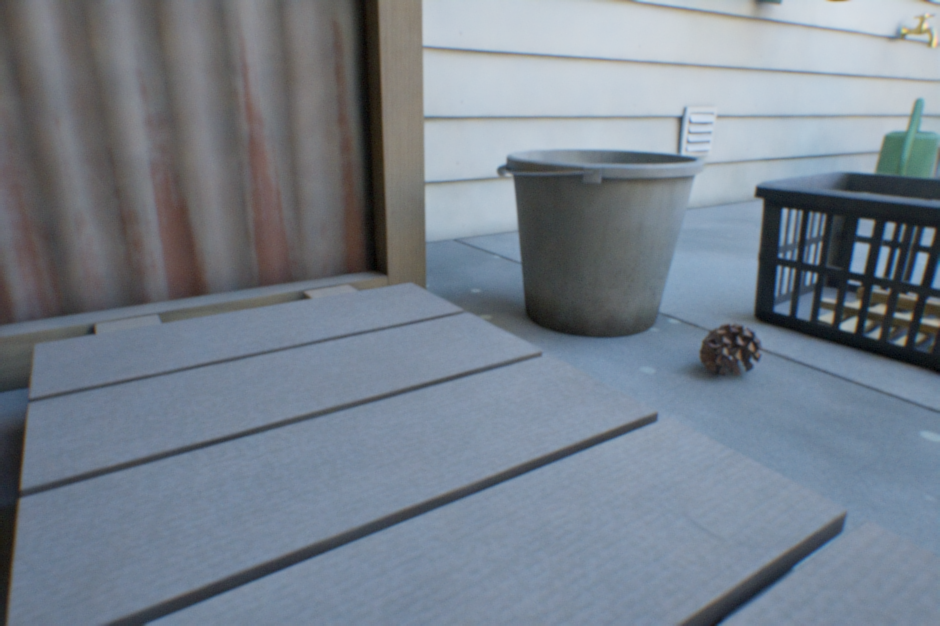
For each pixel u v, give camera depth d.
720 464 0.421
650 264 0.853
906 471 0.572
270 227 0.872
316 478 0.401
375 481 0.398
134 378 0.547
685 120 1.862
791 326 0.923
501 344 0.627
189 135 0.776
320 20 0.838
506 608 0.299
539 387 0.533
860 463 0.584
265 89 0.821
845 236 1.090
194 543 0.341
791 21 2.026
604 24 1.608
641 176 0.774
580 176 0.784
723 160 2.039
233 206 0.843
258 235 0.861
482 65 1.446
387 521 0.368
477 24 1.402
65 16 0.687
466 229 1.545
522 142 1.571
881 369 0.794
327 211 0.919
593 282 0.852
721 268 1.279
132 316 0.758
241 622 0.290
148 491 0.386
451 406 0.498
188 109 0.767
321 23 0.840
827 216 0.842
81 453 0.427
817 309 0.885
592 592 0.310
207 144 0.798
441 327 0.673
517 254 1.380
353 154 0.904
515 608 0.299
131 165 0.750
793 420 0.663
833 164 2.453
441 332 0.658
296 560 0.339
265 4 0.795
